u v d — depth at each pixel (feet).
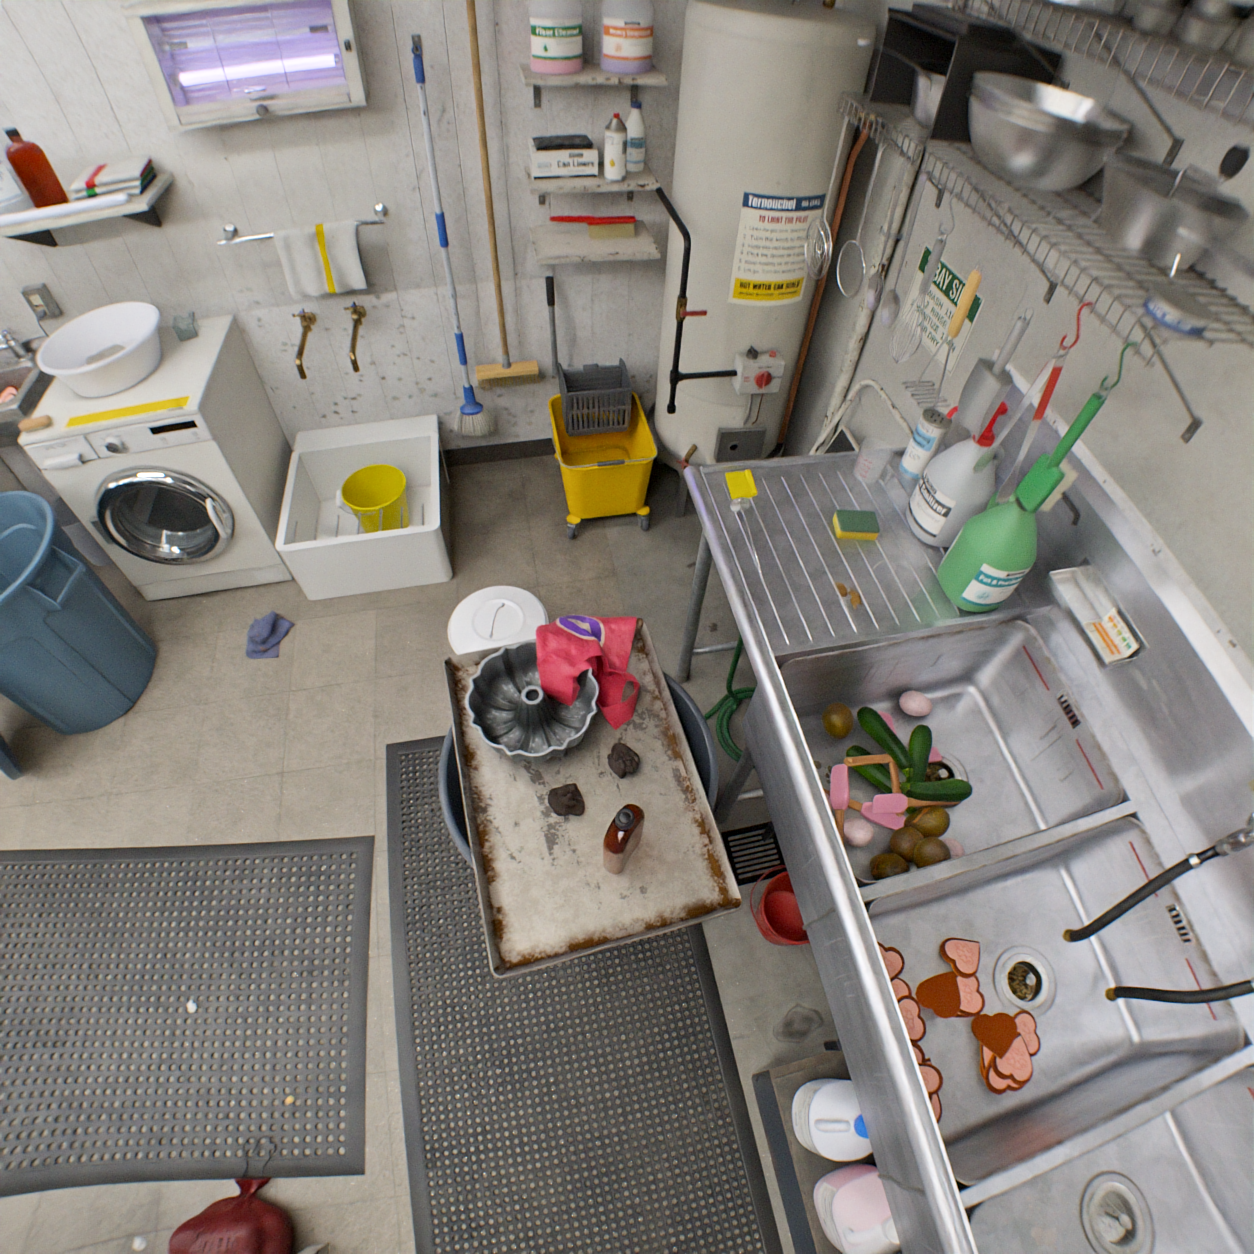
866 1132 3.406
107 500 6.138
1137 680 3.787
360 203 6.252
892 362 6.185
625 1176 4.658
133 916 5.514
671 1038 5.330
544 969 5.621
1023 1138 2.857
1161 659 3.586
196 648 7.368
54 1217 4.102
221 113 4.914
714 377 6.856
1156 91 2.917
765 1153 4.818
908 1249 2.902
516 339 8.010
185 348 6.383
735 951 5.824
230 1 4.279
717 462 8.070
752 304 6.343
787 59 4.534
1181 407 3.285
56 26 4.323
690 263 6.279
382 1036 5.194
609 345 8.376
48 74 4.537
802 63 4.554
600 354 8.458
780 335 6.727
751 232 5.747
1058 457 3.072
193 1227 3.859
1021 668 4.611
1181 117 2.827
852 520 4.764
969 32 3.279
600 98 5.950
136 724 6.726
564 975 5.600
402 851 6.160
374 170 6.023
